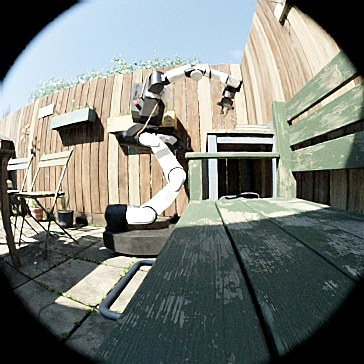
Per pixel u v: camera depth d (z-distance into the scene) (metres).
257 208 0.506
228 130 0.993
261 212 0.445
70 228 1.807
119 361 0.051
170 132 1.918
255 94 1.454
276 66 0.892
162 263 0.190
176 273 0.166
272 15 0.671
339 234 0.198
